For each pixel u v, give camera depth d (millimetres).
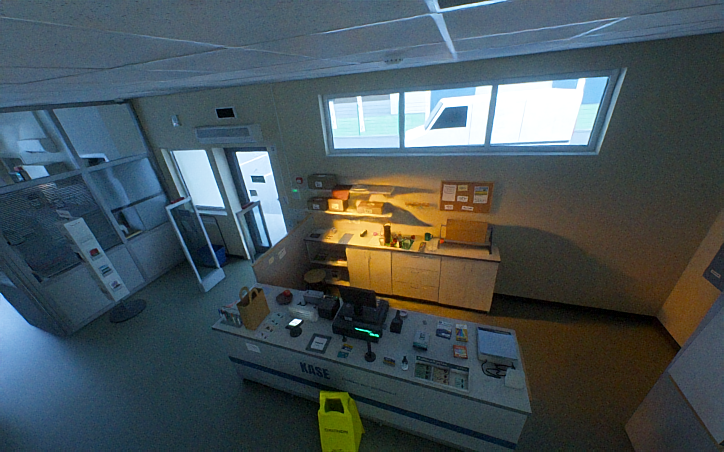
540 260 3343
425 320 2395
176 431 2595
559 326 3287
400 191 3521
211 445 2464
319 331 2395
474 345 2141
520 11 693
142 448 2490
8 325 4132
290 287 3727
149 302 4337
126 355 3444
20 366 3429
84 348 3604
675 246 2805
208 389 2945
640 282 3082
